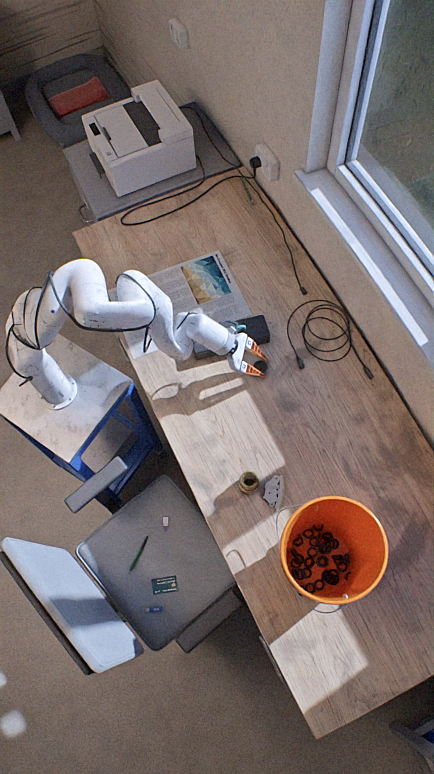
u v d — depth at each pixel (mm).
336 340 1731
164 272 1812
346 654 1460
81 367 1693
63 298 1242
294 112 1438
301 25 1162
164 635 1748
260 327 1690
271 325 1748
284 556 1307
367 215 1510
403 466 1610
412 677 1438
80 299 1191
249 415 1660
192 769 2032
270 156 1708
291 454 1624
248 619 2202
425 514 1568
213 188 1922
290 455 1623
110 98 3026
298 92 1357
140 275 1272
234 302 1774
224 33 1553
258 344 1718
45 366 1436
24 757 2040
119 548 1825
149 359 1718
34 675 2138
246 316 1758
